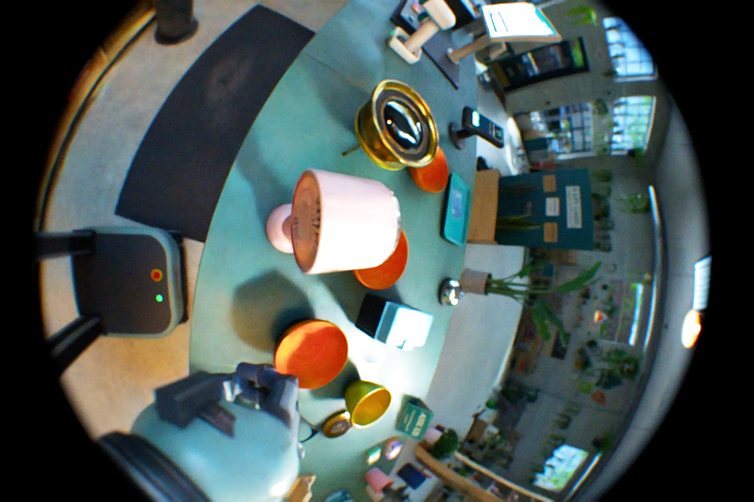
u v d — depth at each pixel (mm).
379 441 445
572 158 4851
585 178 1395
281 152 266
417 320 341
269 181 260
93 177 387
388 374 436
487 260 2950
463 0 440
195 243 812
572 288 1267
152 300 517
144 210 620
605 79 1784
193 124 716
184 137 701
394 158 278
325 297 328
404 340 322
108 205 478
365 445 411
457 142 551
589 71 1992
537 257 4725
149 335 495
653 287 2552
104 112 338
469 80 654
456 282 523
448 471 1762
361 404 363
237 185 234
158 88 528
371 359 399
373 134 256
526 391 4977
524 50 2511
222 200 223
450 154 537
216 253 223
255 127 237
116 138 442
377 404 360
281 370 247
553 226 1658
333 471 349
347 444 373
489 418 3989
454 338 2467
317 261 125
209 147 797
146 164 593
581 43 1523
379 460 457
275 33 856
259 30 784
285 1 809
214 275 222
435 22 281
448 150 530
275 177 265
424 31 320
